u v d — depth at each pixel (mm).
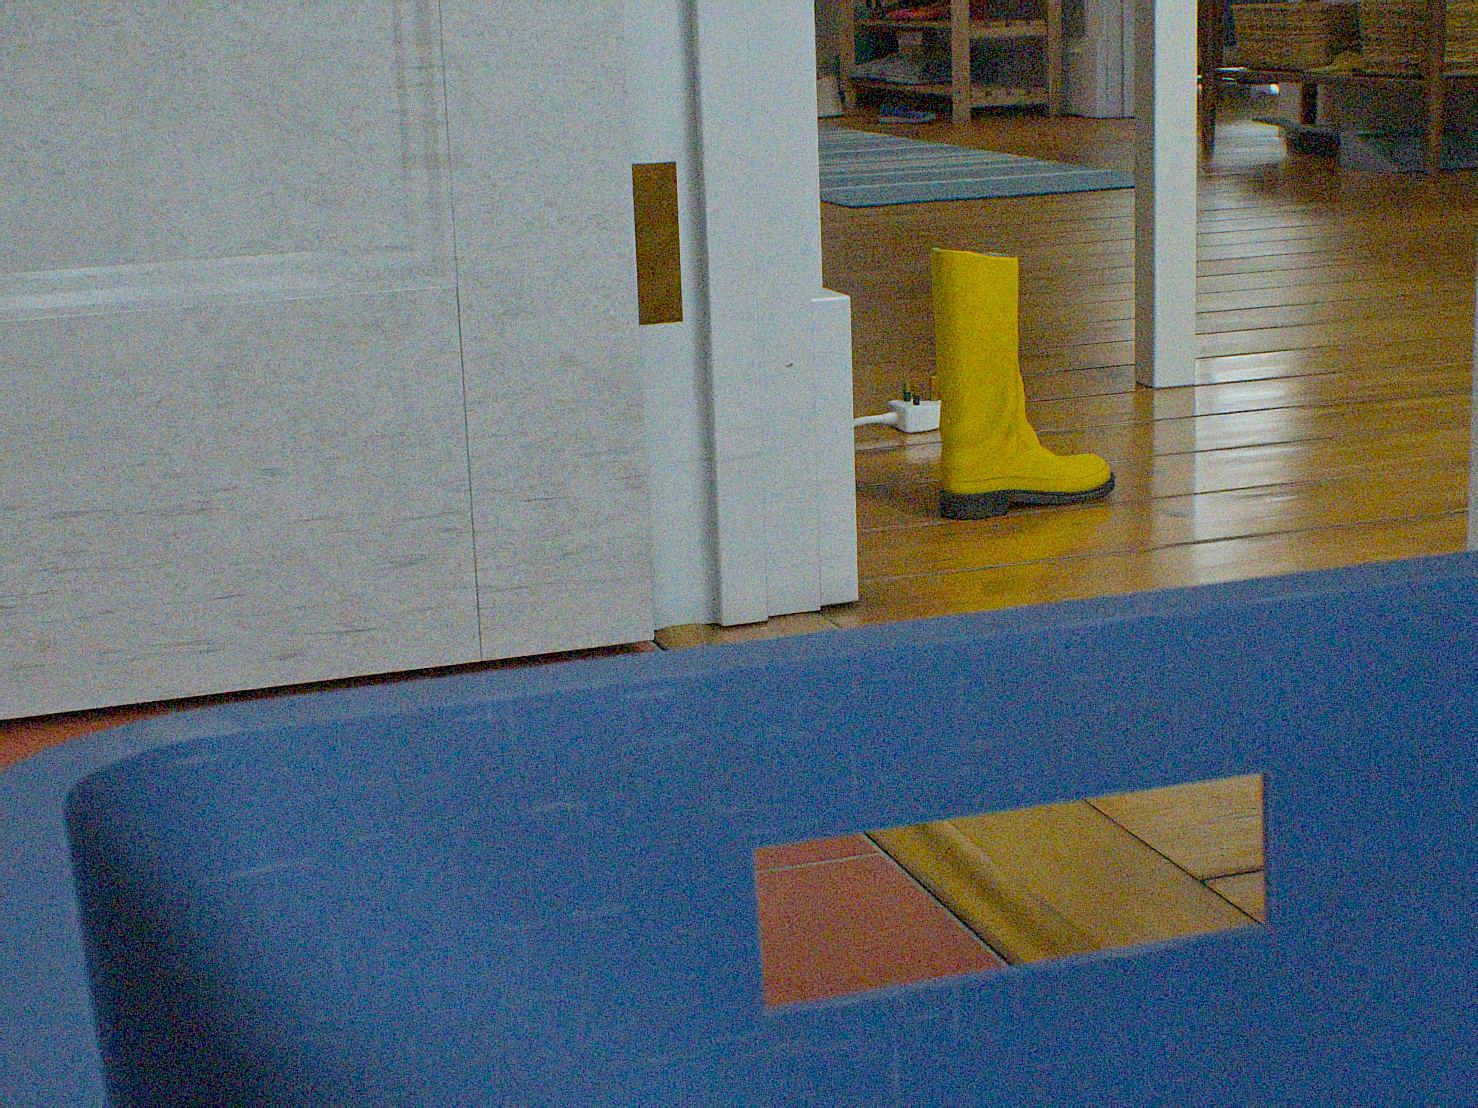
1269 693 443
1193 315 2349
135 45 1352
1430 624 452
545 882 406
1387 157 4647
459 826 400
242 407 1398
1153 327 2342
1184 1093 450
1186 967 446
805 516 1576
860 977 1019
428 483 1442
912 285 3172
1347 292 2958
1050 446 2101
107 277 1370
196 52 1362
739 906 417
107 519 1388
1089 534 1778
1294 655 444
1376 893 456
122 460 1384
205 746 385
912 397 2361
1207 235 3599
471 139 1405
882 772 422
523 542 1468
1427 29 4278
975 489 1833
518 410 1449
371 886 397
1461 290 2943
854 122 6426
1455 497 1850
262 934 393
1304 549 1710
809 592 1589
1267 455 2029
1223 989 449
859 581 1669
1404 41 4434
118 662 1408
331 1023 398
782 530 1573
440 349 1426
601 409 1465
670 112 1490
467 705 398
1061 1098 442
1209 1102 452
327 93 1390
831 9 7391
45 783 365
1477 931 465
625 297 1454
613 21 1415
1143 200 2333
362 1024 400
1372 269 3160
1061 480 1873
